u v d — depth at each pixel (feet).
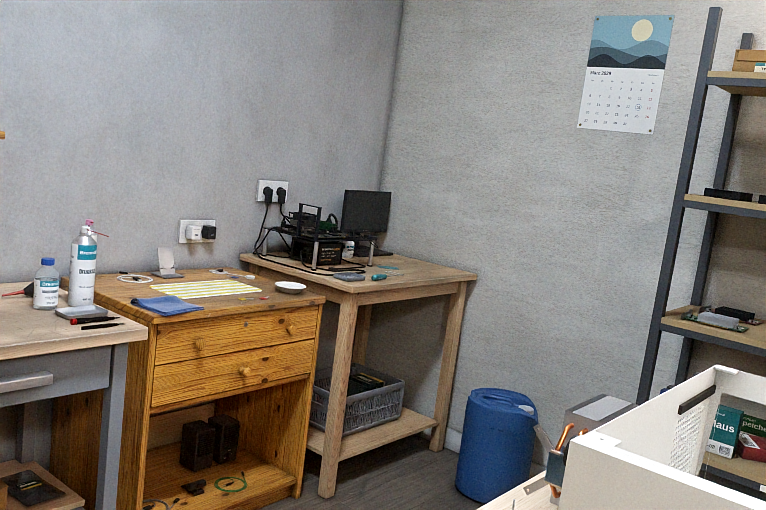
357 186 10.998
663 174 8.676
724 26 8.197
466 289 10.473
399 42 11.073
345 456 8.952
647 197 8.804
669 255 7.282
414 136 10.958
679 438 2.679
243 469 8.684
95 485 7.347
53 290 6.438
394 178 11.226
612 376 9.157
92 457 7.365
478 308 10.358
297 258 9.486
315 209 10.404
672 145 8.599
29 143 7.169
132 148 8.029
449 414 10.736
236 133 9.076
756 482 6.854
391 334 11.371
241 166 9.236
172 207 8.570
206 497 7.924
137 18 7.782
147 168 8.218
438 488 9.415
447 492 9.336
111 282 7.664
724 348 8.316
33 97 7.114
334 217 9.870
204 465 8.538
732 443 7.178
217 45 8.616
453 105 10.502
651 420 2.369
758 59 7.042
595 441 1.878
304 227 9.420
